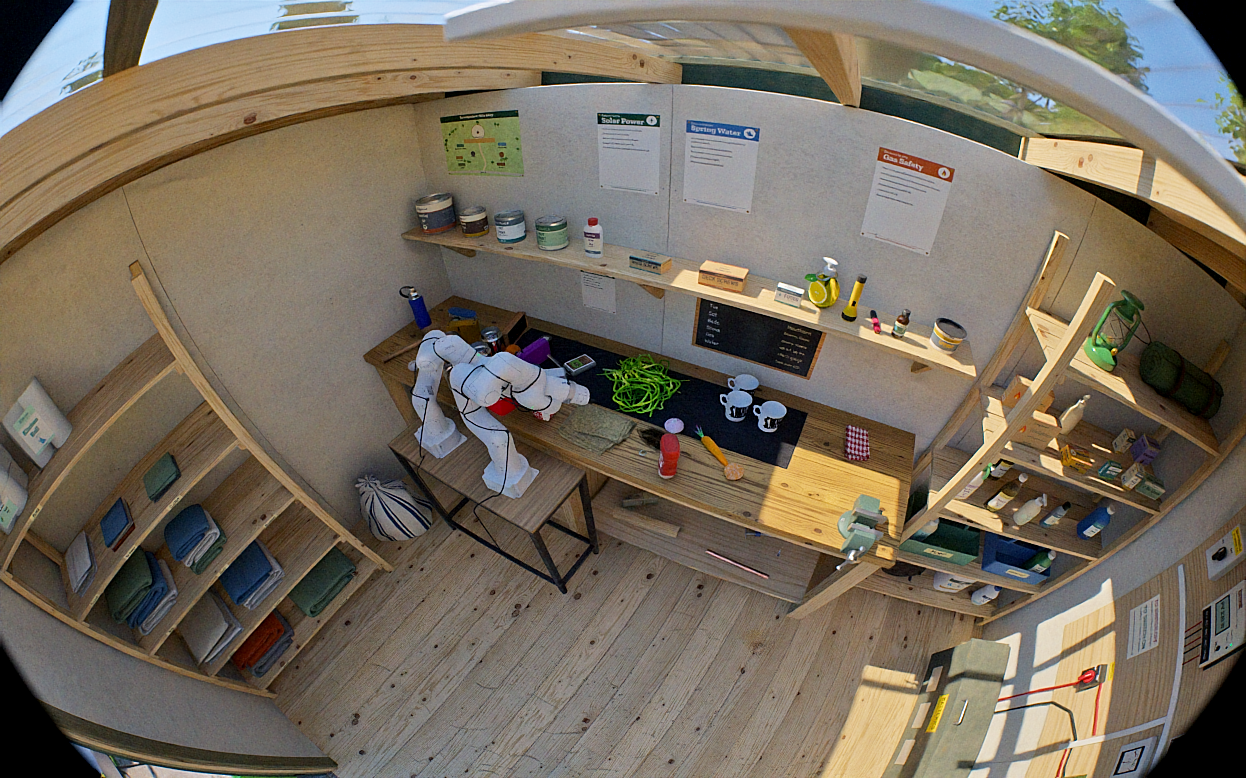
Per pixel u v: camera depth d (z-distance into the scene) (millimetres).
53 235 366
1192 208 145
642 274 1326
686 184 1225
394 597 1710
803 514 1176
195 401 1076
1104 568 780
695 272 1338
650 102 1075
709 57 1057
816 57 339
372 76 799
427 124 1468
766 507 1204
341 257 1502
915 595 1529
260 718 850
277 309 1319
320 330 1541
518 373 1117
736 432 1436
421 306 1852
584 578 1866
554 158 1360
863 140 880
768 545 1793
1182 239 392
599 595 1795
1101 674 426
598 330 1849
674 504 1991
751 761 1093
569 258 1424
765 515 1183
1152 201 238
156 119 190
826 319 1139
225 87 245
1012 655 1020
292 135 1045
